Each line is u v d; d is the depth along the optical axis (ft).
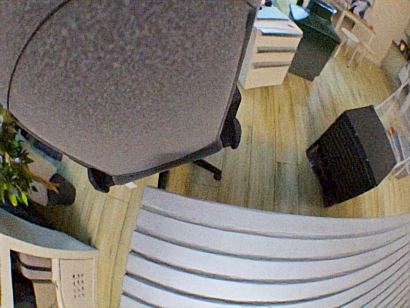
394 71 5.463
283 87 4.773
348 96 4.957
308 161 3.703
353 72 5.867
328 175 3.067
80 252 1.999
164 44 0.534
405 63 3.899
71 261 1.696
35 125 0.528
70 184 2.961
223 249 0.788
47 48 0.277
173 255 0.761
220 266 0.746
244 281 0.741
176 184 3.371
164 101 0.824
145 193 0.897
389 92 5.952
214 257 0.767
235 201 3.265
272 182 3.458
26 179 1.265
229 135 2.214
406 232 0.685
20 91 0.302
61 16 0.235
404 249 0.569
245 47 0.797
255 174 3.529
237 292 0.683
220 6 0.507
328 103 4.647
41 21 0.182
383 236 0.730
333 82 5.206
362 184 2.050
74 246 2.063
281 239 0.809
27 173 1.305
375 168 1.867
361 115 2.346
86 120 0.667
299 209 3.197
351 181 2.307
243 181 3.453
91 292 1.963
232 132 2.059
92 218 2.896
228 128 2.174
